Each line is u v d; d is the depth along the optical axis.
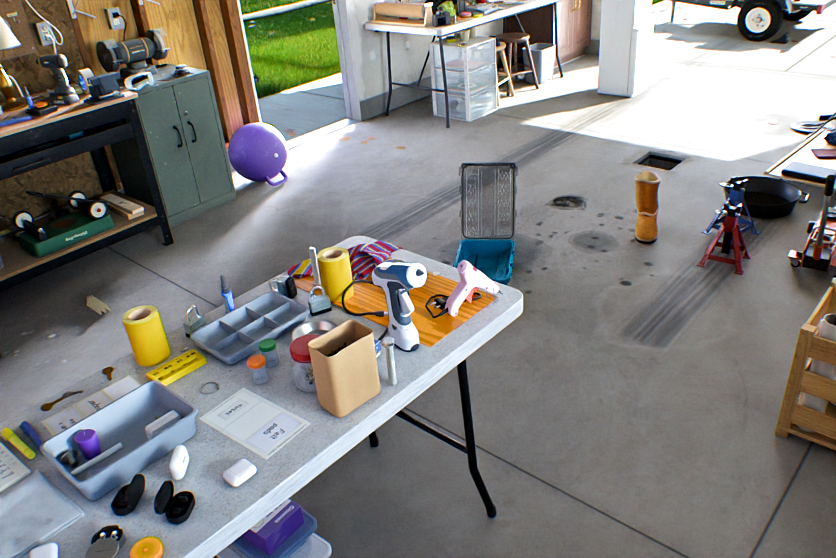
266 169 4.390
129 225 3.623
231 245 3.767
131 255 3.757
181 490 1.226
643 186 3.422
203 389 1.476
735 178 3.332
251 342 1.590
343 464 2.278
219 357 1.530
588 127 5.003
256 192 4.405
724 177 4.053
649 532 1.950
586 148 4.635
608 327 2.833
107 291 3.425
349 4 5.123
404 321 1.512
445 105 5.190
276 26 9.603
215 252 3.708
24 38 3.544
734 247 3.106
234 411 1.403
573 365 2.636
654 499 2.050
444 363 1.512
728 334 2.726
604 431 2.316
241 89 4.674
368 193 4.247
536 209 3.864
